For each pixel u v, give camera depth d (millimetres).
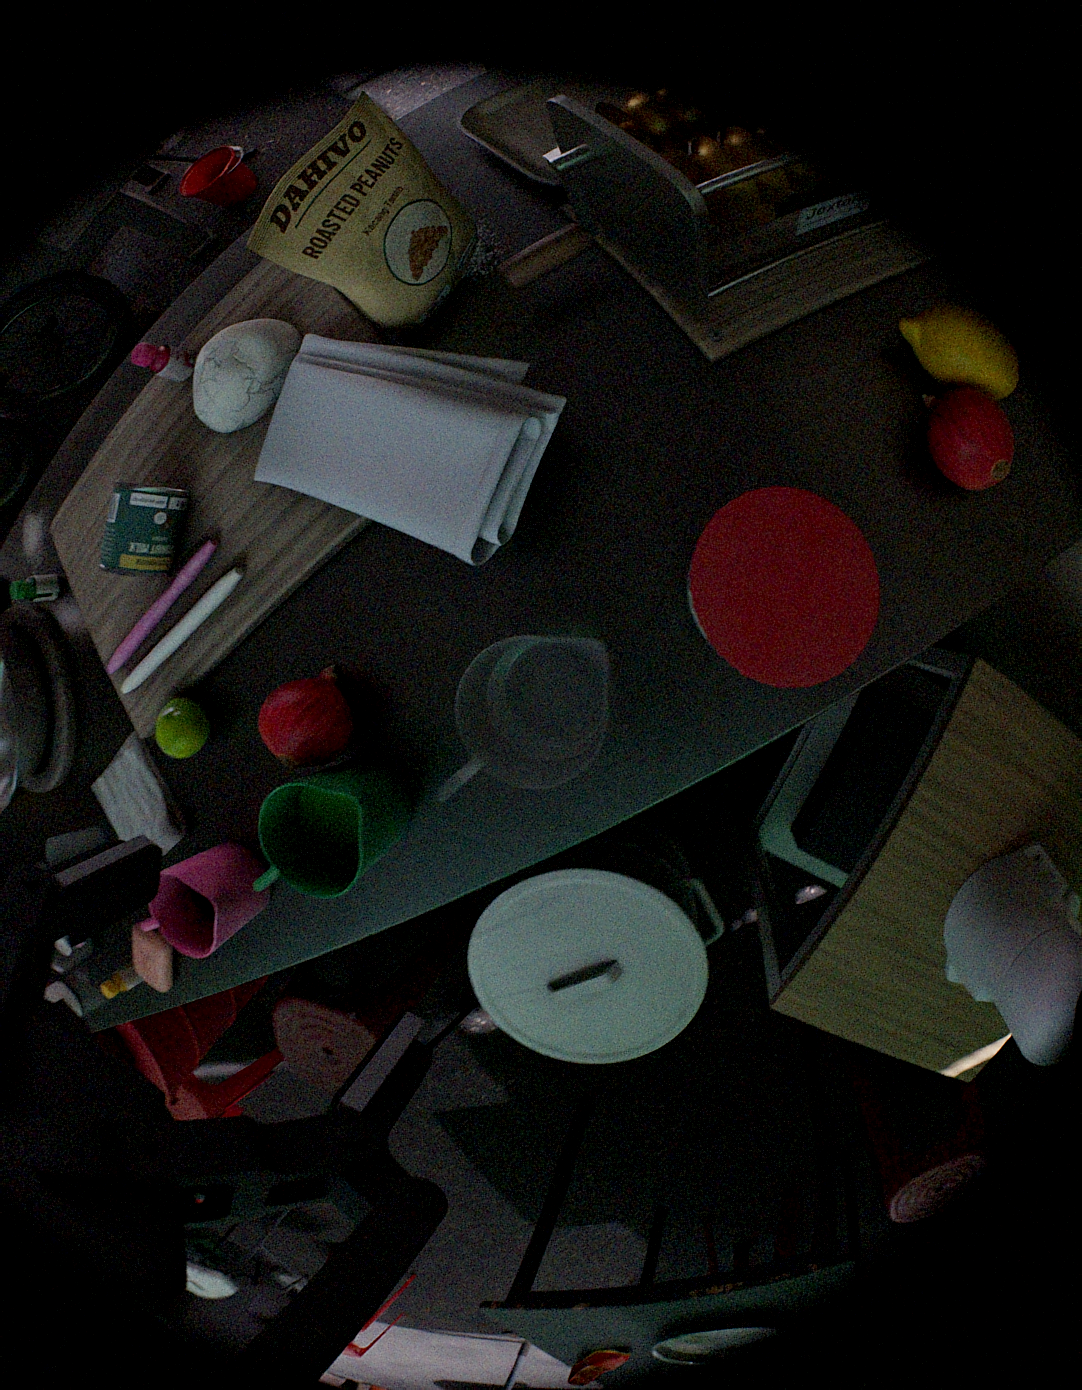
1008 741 432
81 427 555
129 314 1319
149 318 1379
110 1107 80
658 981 856
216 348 388
